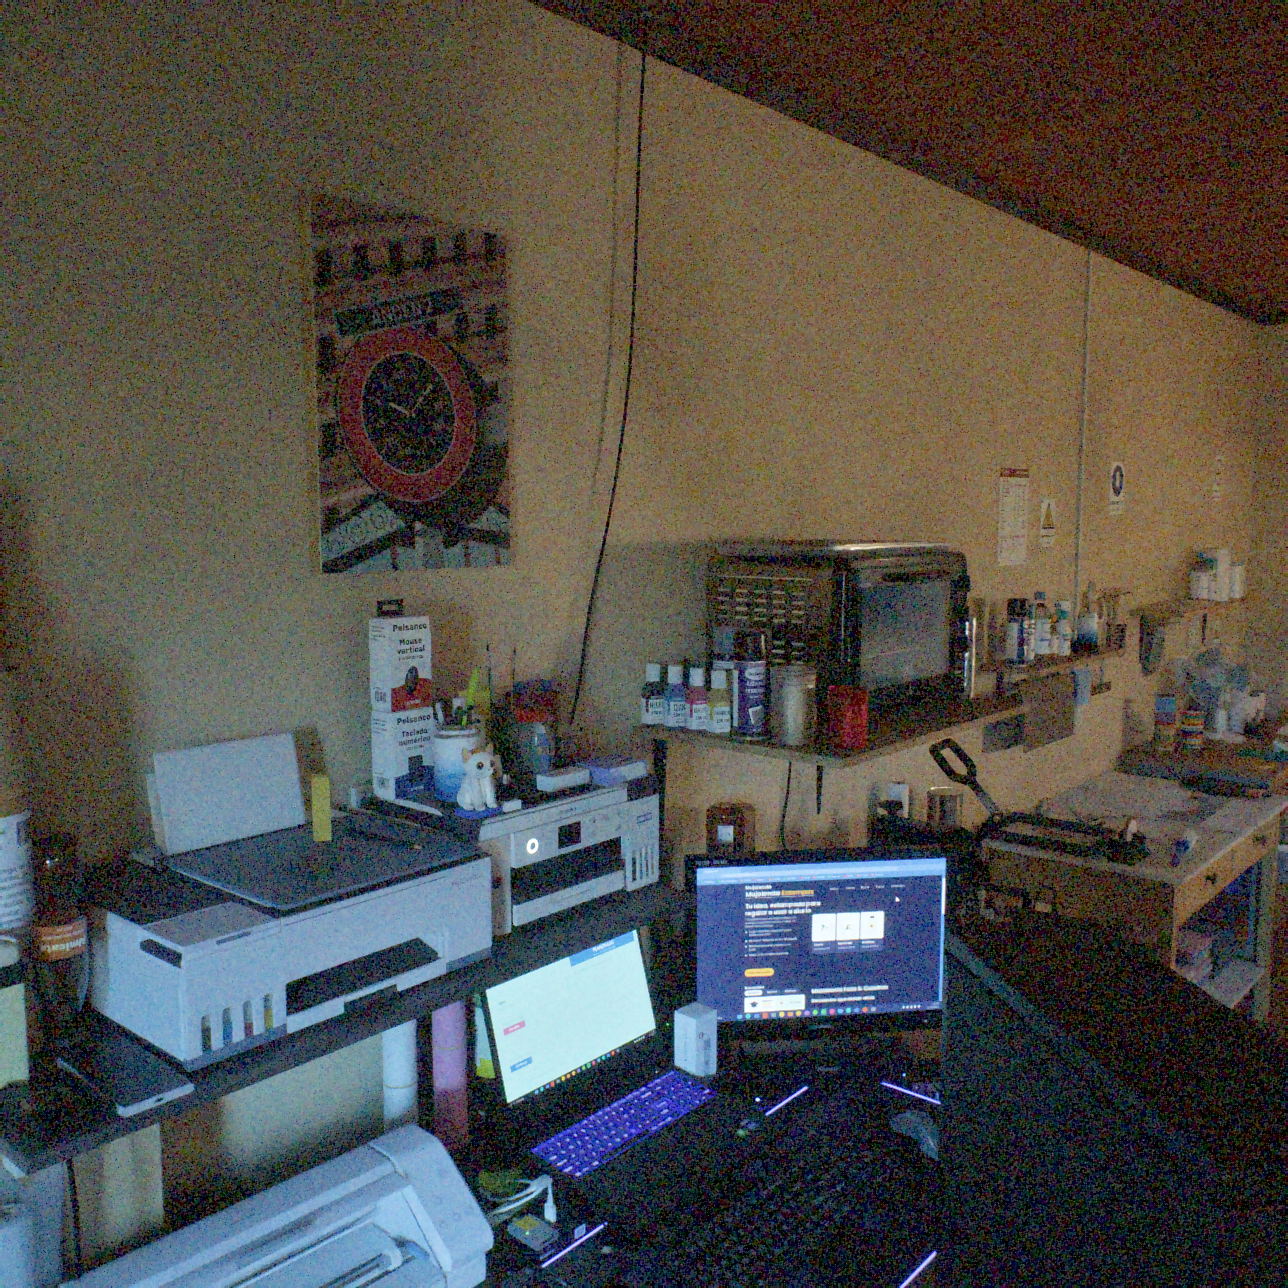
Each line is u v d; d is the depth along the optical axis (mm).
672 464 2399
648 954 2232
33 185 1444
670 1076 2007
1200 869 3259
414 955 1511
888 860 2204
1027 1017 1172
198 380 1622
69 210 1478
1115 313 4176
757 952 2191
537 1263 1598
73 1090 1195
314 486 1747
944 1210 1392
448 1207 1553
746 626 2416
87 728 1542
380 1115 1953
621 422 2274
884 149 2903
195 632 1645
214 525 1655
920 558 2470
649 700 2333
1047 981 1208
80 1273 1430
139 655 1587
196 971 1253
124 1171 1464
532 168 2055
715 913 2172
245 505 1689
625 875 1860
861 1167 1795
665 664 2428
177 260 1588
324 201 1713
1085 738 4254
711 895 2167
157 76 1549
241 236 1655
